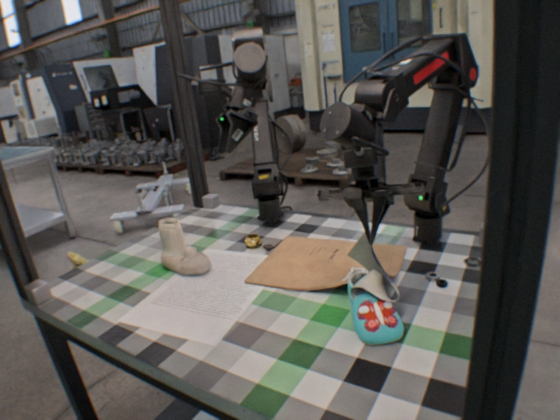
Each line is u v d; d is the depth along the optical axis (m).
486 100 4.954
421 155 0.806
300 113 8.339
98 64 9.264
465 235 0.853
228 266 0.843
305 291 0.720
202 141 5.678
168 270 0.855
